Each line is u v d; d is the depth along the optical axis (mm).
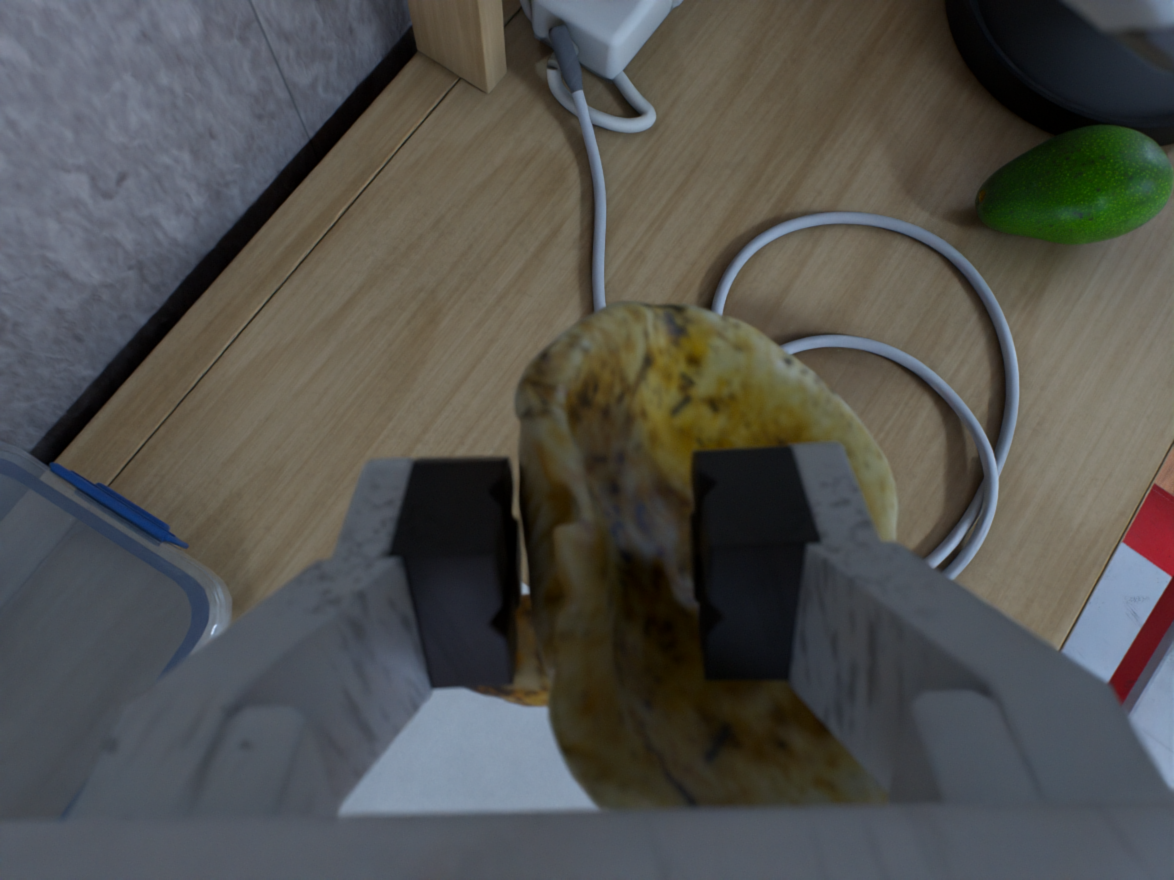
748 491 84
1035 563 442
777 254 481
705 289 475
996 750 58
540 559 87
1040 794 56
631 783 78
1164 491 1193
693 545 95
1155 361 470
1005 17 503
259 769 60
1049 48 499
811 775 89
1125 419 462
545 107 501
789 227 479
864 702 77
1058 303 477
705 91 506
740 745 90
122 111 381
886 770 77
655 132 498
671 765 84
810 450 88
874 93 508
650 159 494
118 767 61
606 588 81
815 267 480
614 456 101
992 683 63
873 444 116
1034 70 495
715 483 85
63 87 349
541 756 413
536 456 86
